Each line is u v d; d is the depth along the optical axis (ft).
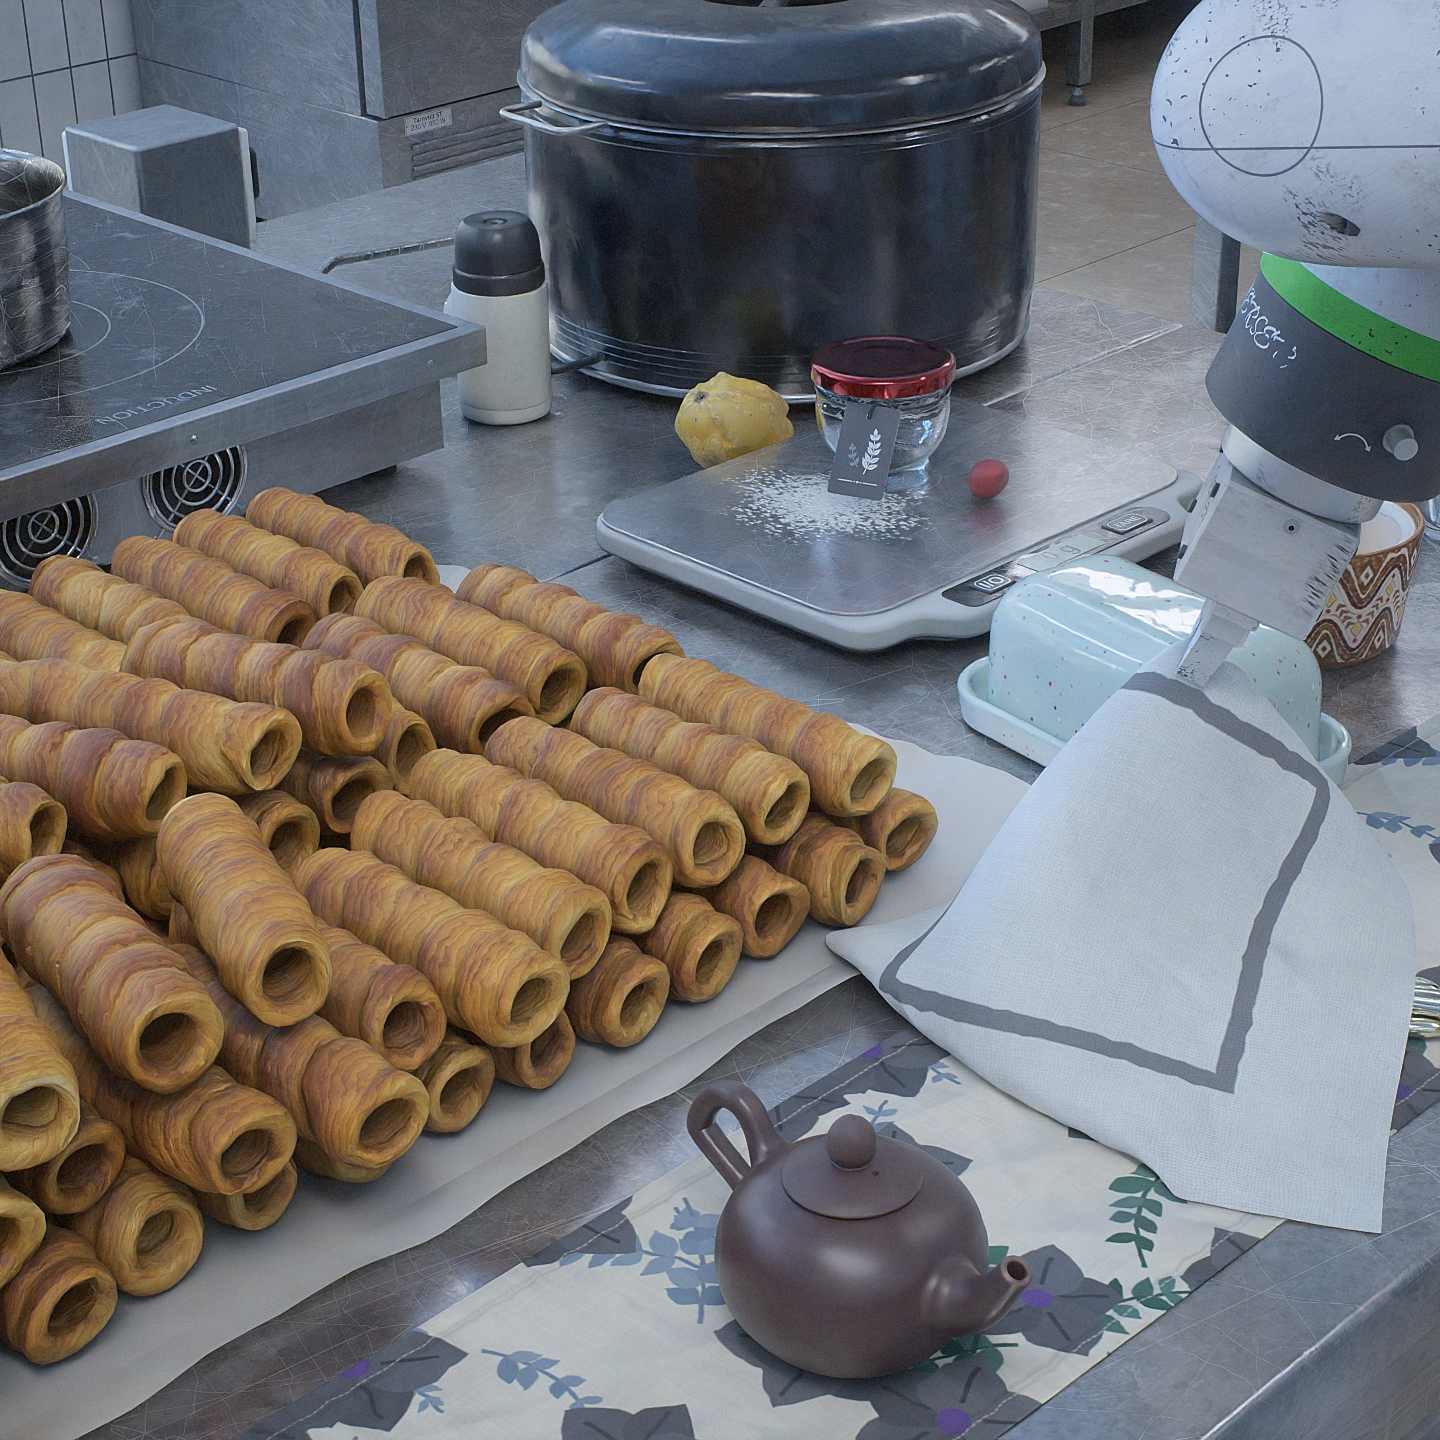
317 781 3.982
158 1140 3.253
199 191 6.571
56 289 5.357
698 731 4.039
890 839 4.201
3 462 4.874
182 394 5.172
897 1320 3.064
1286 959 3.771
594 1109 3.644
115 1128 3.227
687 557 5.066
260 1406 3.156
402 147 15.149
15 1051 3.089
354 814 4.049
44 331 5.346
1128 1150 3.518
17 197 5.596
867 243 5.797
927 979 3.750
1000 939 3.706
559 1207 3.478
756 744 4.023
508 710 4.236
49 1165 3.173
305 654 3.948
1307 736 4.367
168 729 3.820
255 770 3.863
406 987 3.458
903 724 4.656
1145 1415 3.117
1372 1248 3.379
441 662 4.276
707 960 3.892
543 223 6.102
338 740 3.904
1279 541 3.498
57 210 5.334
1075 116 19.044
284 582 4.633
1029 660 4.520
